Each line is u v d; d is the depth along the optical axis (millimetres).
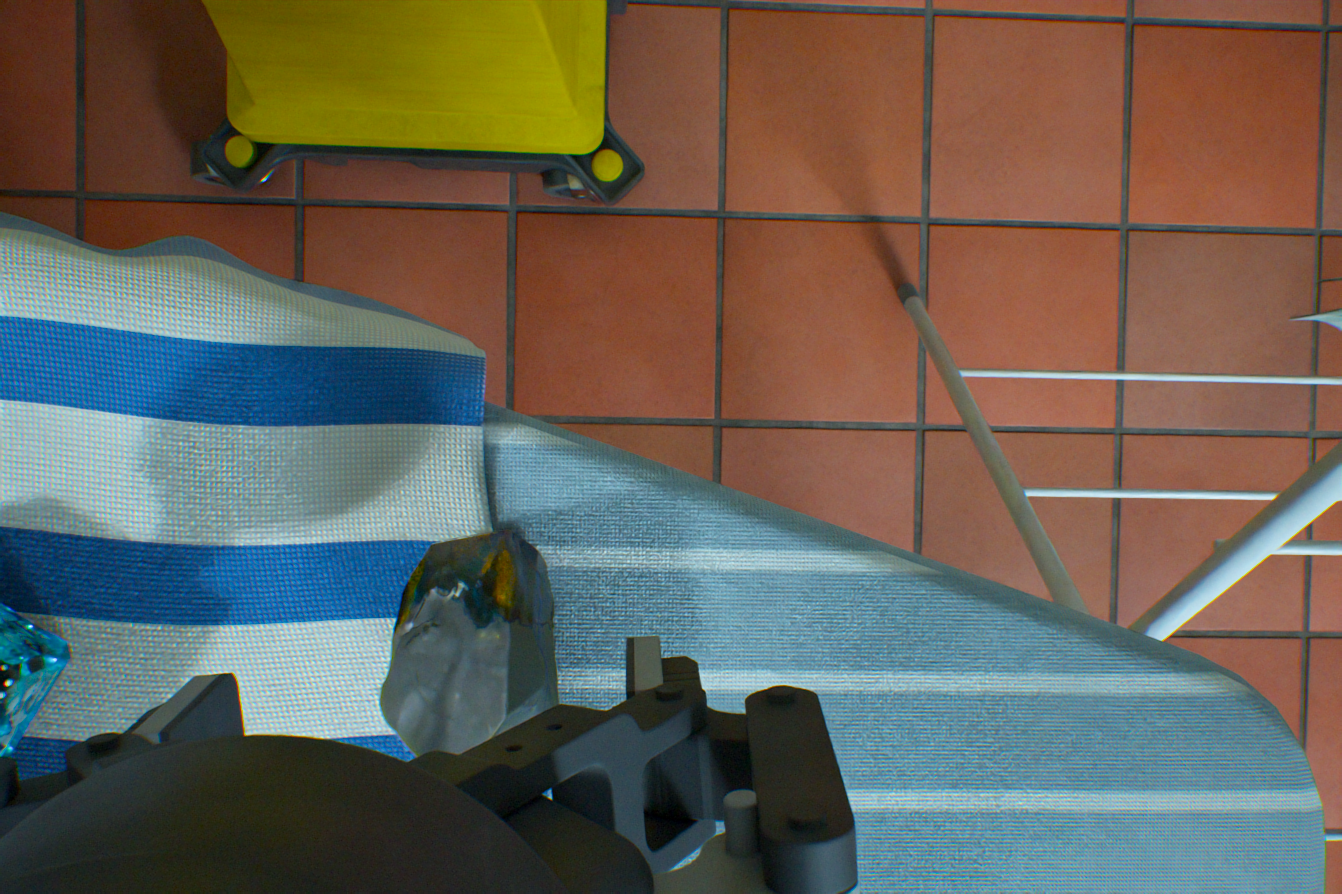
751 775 206
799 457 1248
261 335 348
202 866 104
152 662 351
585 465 359
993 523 1263
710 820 210
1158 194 1262
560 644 359
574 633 359
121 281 347
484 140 1074
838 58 1238
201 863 104
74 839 111
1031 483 1264
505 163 1139
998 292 1255
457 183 1219
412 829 122
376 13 874
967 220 1253
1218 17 1260
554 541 358
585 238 1229
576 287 1230
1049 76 1251
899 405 1253
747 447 1245
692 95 1230
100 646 350
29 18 1190
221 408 349
